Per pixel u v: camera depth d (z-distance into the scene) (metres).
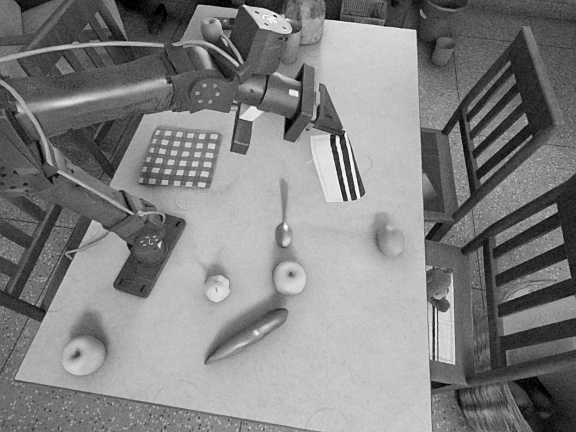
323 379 0.671
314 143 0.651
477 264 1.618
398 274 0.780
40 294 1.489
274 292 0.751
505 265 1.620
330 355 0.693
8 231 0.909
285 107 0.545
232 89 0.489
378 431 0.632
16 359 1.363
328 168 0.687
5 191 0.444
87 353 0.625
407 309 0.742
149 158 0.903
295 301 0.743
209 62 0.469
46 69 0.978
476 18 2.573
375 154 0.945
